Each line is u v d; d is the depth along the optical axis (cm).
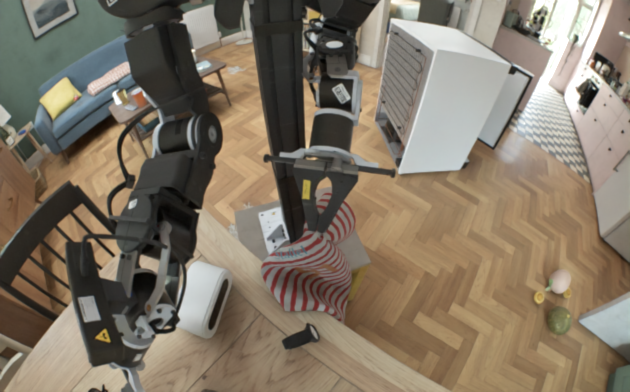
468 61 94.0
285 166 45.4
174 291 24.0
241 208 139.0
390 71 139.1
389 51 133.8
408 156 143.2
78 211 131.5
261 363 31.1
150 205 20.5
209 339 32.6
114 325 13.2
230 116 197.1
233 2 19.6
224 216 135.4
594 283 103.1
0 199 63.0
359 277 80.1
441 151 142.9
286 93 33.7
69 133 150.9
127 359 18.0
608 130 146.0
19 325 46.4
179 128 26.6
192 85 25.1
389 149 168.9
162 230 20.7
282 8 23.8
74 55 157.5
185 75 23.5
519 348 87.9
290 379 29.9
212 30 291.0
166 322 20.7
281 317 35.7
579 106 228.9
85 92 173.9
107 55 183.5
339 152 30.3
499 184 157.1
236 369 30.2
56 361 23.1
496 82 103.4
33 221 32.4
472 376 83.2
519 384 76.2
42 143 167.8
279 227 70.5
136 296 18.4
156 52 19.4
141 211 20.5
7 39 72.3
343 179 30.7
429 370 87.4
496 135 154.0
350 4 30.7
